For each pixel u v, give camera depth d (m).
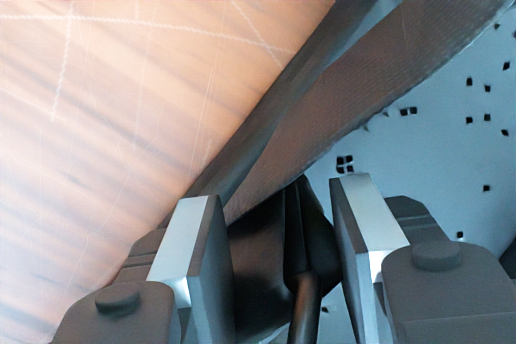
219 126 0.167
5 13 0.148
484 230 0.162
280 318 0.106
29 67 0.153
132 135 0.163
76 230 0.168
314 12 0.163
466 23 0.088
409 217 0.100
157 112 0.162
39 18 0.150
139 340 0.064
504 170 0.157
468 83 0.147
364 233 0.085
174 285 0.080
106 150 0.163
